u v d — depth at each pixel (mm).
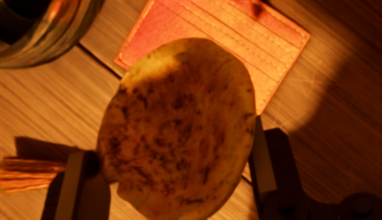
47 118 352
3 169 333
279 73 323
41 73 349
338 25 319
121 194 160
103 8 339
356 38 318
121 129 179
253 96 156
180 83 176
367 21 316
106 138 177
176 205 157
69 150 352
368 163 325
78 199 151
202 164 162
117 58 337
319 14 320
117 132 179
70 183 157
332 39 320
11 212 363
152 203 158
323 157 329
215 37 326
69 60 345
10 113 355
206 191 155
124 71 341
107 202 176
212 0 324
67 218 146
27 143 356
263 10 321
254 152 153
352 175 327
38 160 339
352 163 326
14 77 352
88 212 156
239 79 161
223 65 165
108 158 173
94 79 344
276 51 321
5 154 359
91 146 350
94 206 162
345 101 323
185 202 156
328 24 320
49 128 352
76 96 347
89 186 162
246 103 153
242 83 160
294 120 329
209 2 324
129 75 184
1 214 364
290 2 322
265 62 323
